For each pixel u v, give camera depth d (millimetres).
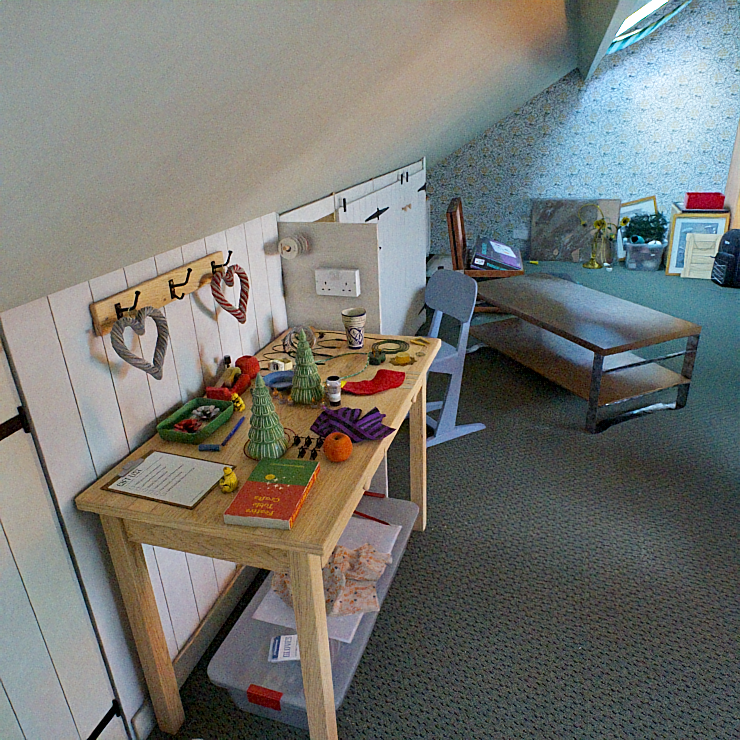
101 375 1256
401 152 2696
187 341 1540
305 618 1176
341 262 1950
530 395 3183
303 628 1190
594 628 1764
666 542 2092
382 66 1063
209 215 1342
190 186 1015
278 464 1245
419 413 1995
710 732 1463
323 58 824
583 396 2796
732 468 2489
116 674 1388
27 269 883
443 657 1693
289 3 602
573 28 2347
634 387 2861
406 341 1931
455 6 994
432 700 1571
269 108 883
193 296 1548
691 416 2906
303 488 1162
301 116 1038
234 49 622
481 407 3080
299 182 1696
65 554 1218
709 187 5300
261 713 1557
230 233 1693
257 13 579
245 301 1636
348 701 1578
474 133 4996
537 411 3016
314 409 1516
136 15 459
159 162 804
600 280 5150
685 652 1676
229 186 1197
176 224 1220
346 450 1265
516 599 1879
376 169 2711
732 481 2406
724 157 5175
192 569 1659
